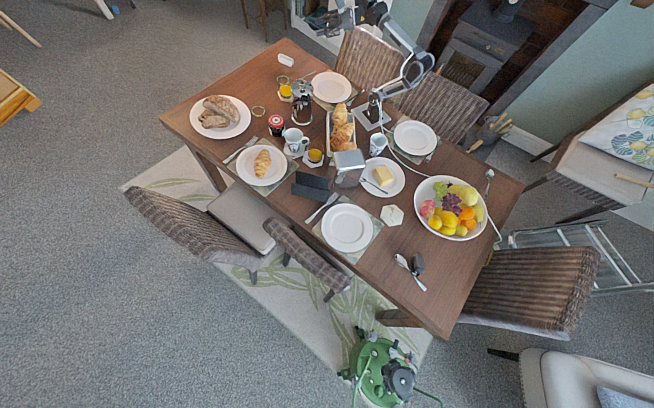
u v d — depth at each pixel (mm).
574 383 1279
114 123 2120
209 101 1257
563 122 2207
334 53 2783
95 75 2285
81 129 2065
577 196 2333
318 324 1669
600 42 1827
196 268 1733
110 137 2066
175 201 1154
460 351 1712
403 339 1693
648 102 1700
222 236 1192
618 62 1848
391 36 1075
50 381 1462
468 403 1608
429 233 1194
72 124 2074
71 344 1524
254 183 1173
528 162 2443
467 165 1386
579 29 1823
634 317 1948
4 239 1708
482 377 1671
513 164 2417
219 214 1392
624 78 1883
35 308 1578
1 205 1787
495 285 1259
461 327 1772
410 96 1534
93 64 2328
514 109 2325
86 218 1799
